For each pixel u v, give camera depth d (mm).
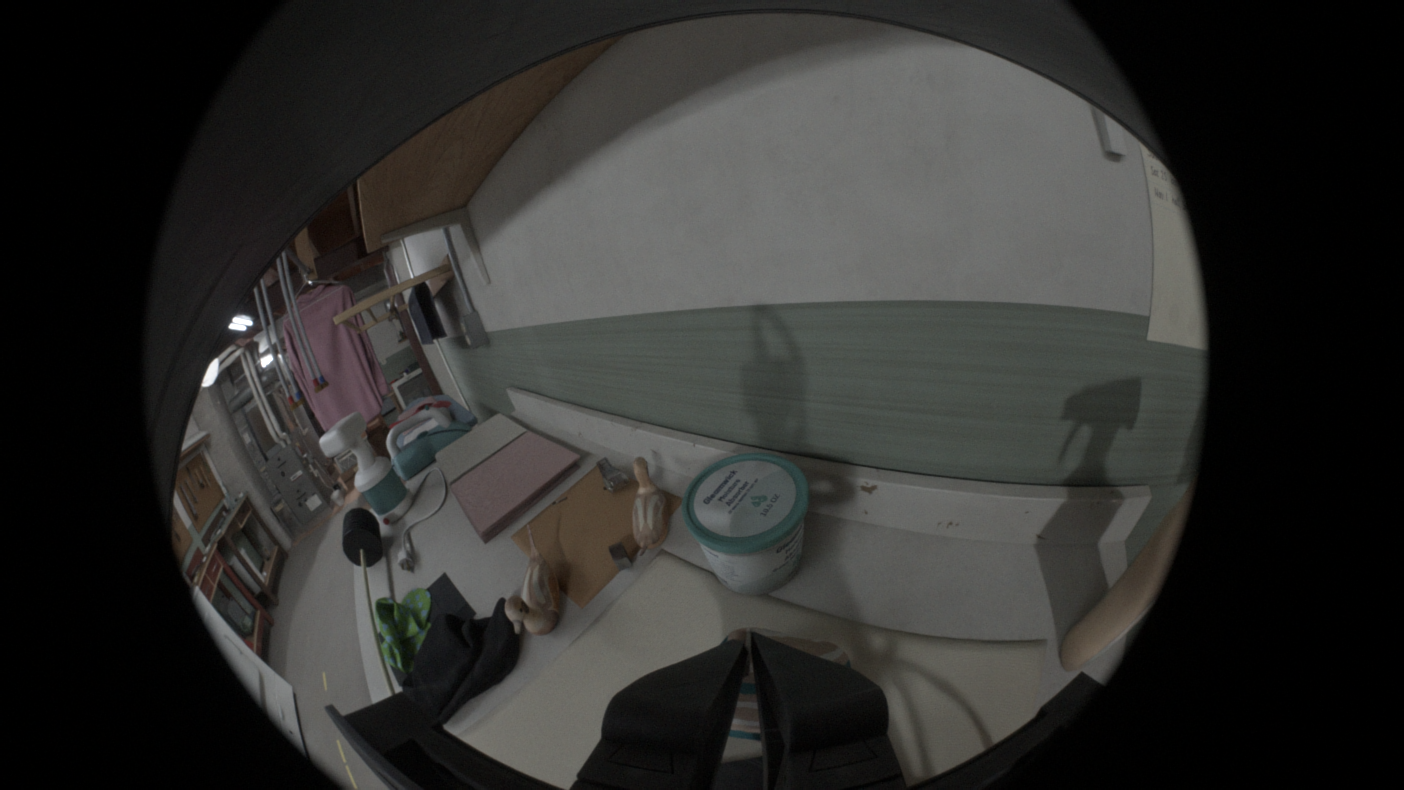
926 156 156
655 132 280
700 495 290
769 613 247
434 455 763
